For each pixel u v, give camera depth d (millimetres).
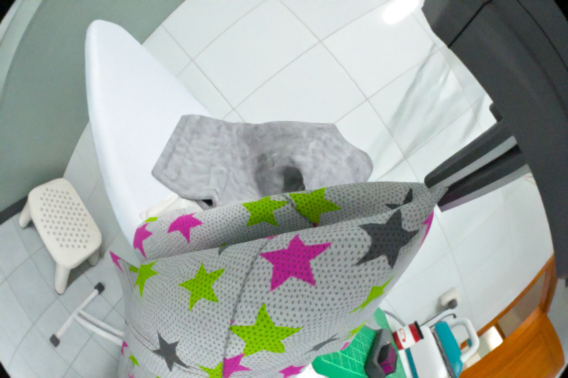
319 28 550
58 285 540
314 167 324
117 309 784
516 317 2457
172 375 89
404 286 780
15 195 444
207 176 269
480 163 68
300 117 634
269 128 396
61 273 534
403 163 647
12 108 240
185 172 257
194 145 313
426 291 784
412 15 500
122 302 830
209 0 534
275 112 635
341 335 117
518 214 651
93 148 710
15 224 476
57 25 216
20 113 288
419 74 560
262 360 87
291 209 122
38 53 222
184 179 247
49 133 489
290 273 89
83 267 748
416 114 599
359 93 599
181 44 585
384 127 621
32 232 562
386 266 86
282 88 613
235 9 544
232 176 357
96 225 741
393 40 538
